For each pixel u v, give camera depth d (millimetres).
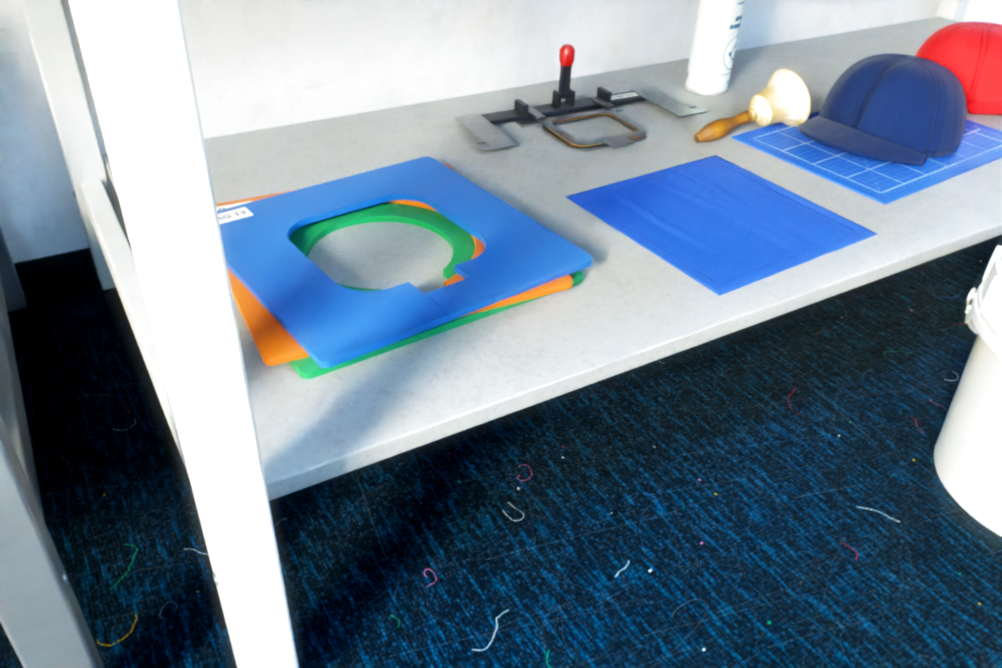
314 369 681
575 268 804
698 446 923
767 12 1526
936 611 752
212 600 738
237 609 562
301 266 785
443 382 684
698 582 771
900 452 925
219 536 519
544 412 962
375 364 701
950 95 1065
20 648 548
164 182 388
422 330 715
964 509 857
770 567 788
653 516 836
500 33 1265
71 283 1121
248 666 598
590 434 934
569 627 727
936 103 1058
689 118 1202
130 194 383
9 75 964
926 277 1244
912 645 722
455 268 796
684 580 772
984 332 779
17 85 974
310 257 843
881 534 826
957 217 965
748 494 865
